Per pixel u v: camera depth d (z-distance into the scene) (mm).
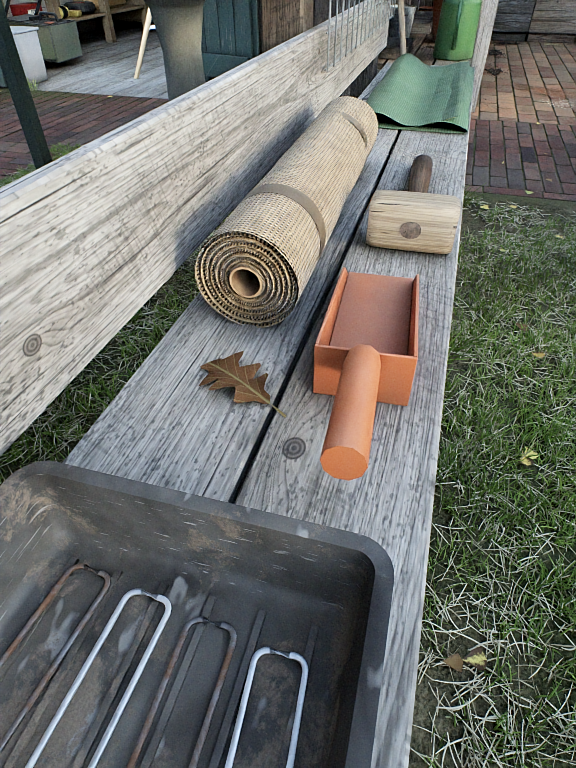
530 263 1373
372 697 198
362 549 246
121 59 3842
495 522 747
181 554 293
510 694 593
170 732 235
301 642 264
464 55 2591
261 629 269
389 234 576
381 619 221
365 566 248
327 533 253
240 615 275
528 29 4272
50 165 319
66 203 323
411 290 525
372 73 1469
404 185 758
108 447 370
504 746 554
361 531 315
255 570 281
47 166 317
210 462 359
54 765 226
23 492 281
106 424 387
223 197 557
